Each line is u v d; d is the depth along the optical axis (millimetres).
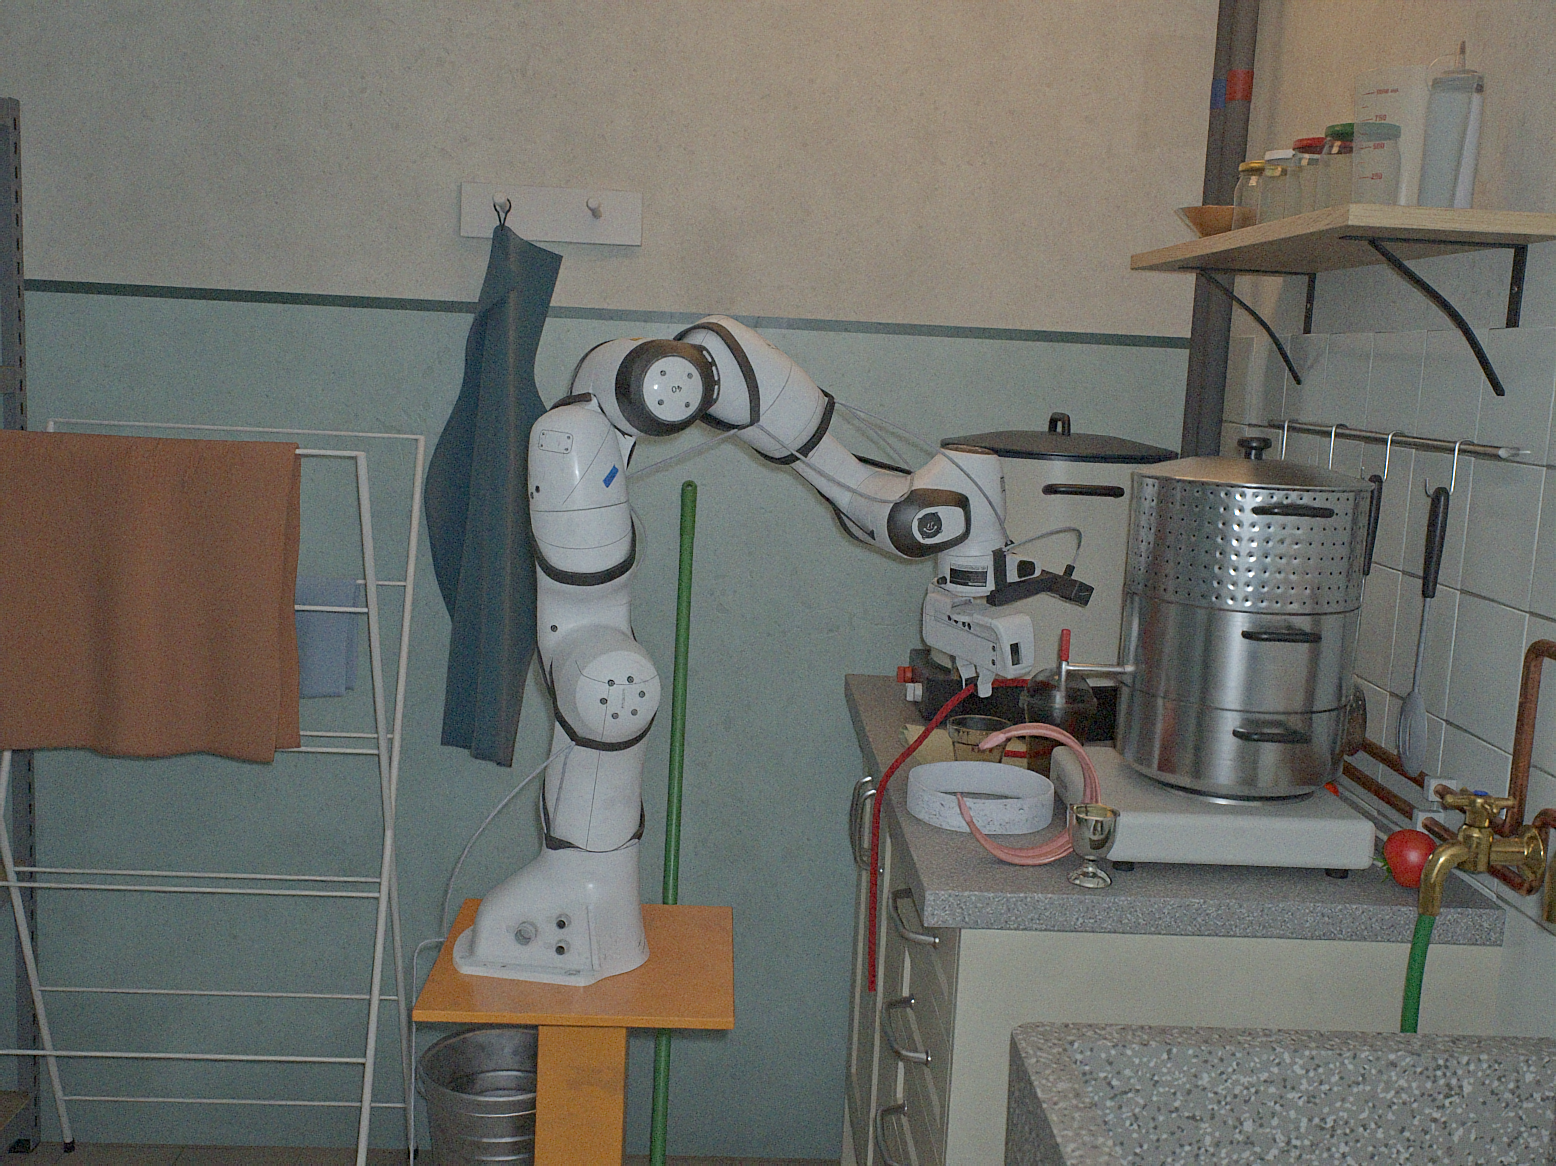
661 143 2572
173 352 2587
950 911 1614
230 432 2610
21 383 2563
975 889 1621
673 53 2552
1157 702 1739
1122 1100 1436
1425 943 1550
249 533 2134
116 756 2681
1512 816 1591
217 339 2587
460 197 2556
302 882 2726
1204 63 2589
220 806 2701
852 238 2607
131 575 2110
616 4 2538
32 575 2130
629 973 1752
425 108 2549
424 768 2706
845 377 2639
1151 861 1688
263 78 2532
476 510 2543
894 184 2597
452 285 2591
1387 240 1659
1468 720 1738
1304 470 1704
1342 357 2134
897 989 2117
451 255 2584
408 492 2636
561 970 1728
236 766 2692
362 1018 2766
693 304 2612
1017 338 2641
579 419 1671
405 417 2618
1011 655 1901
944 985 1740
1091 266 2630
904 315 2629
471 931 1839
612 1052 1771
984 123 2589
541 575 1705
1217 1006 1641
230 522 2134
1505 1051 1456
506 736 2640
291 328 2590
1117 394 2662
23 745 2153
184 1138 2784
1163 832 1679
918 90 2577
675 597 2681
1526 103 1680
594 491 1671
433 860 2730
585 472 1665
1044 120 2592
